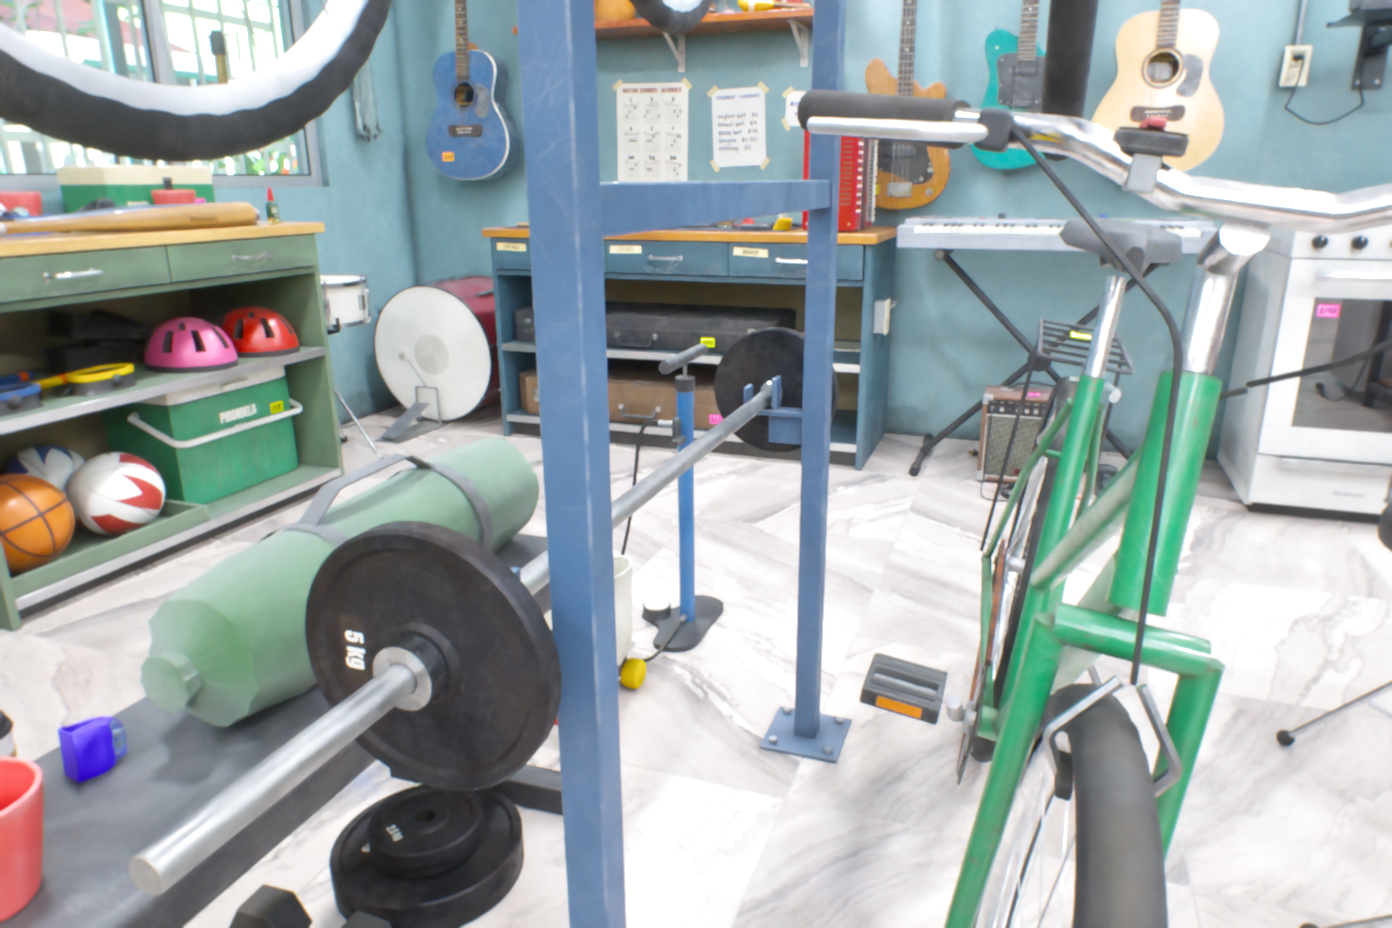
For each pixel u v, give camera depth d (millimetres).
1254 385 555
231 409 2762
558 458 699
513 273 3464
